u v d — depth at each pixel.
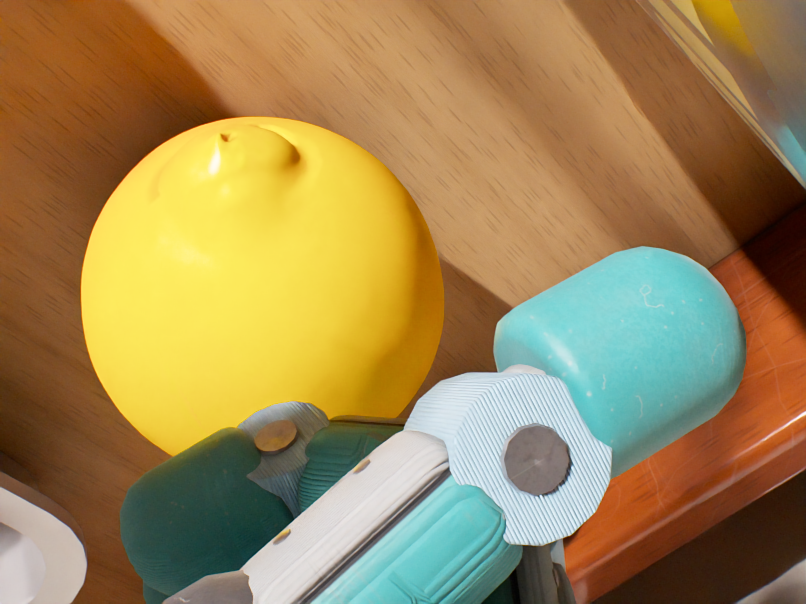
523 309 0.122
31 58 0.201
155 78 0.209
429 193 0.239
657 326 0.118
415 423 0.125
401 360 0.188
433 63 0.220
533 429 0.114
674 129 0.244
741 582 0.284
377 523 0.110
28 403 0.249
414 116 0.227
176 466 0.152
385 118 0.225
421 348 0.192
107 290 0.183
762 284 0.257
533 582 0.126
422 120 0.228
